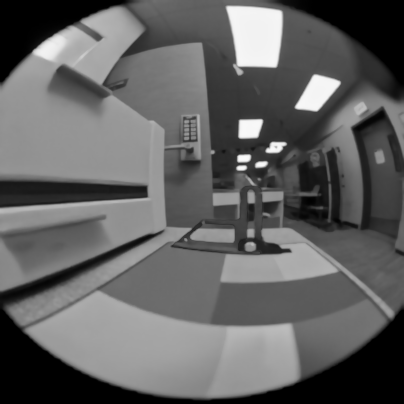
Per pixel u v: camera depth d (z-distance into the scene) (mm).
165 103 489
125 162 159
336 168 1960
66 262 71
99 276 91
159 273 108
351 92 887
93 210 111
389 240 677
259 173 10550
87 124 95
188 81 480
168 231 268
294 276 86
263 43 650
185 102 484
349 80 673
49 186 71
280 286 77
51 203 245
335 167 1985
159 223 241
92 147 108
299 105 1976
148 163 209
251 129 3509
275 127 3236
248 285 86
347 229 1631
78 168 95
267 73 1272
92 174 112
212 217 489
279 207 1288
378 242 807
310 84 1239
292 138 3870
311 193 2667
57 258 64
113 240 131
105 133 121
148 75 490
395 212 718
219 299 72
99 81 392
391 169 775
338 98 1290
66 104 64
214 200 962
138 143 181
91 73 316
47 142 60
